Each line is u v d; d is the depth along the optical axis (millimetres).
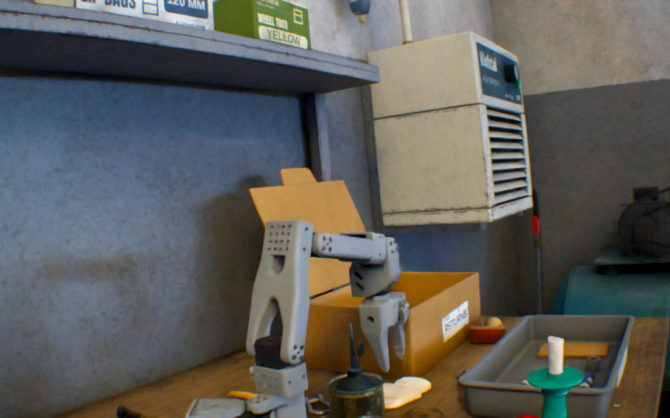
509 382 705
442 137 1322
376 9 1558
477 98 1262
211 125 1019
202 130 1000
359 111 1443
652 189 1790
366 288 693
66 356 744
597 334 796
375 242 649
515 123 1563
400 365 777
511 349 781
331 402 631
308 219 1003
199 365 933
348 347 828
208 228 998
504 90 1426
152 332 879
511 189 1528
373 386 630
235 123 1071
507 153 1446
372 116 1443
